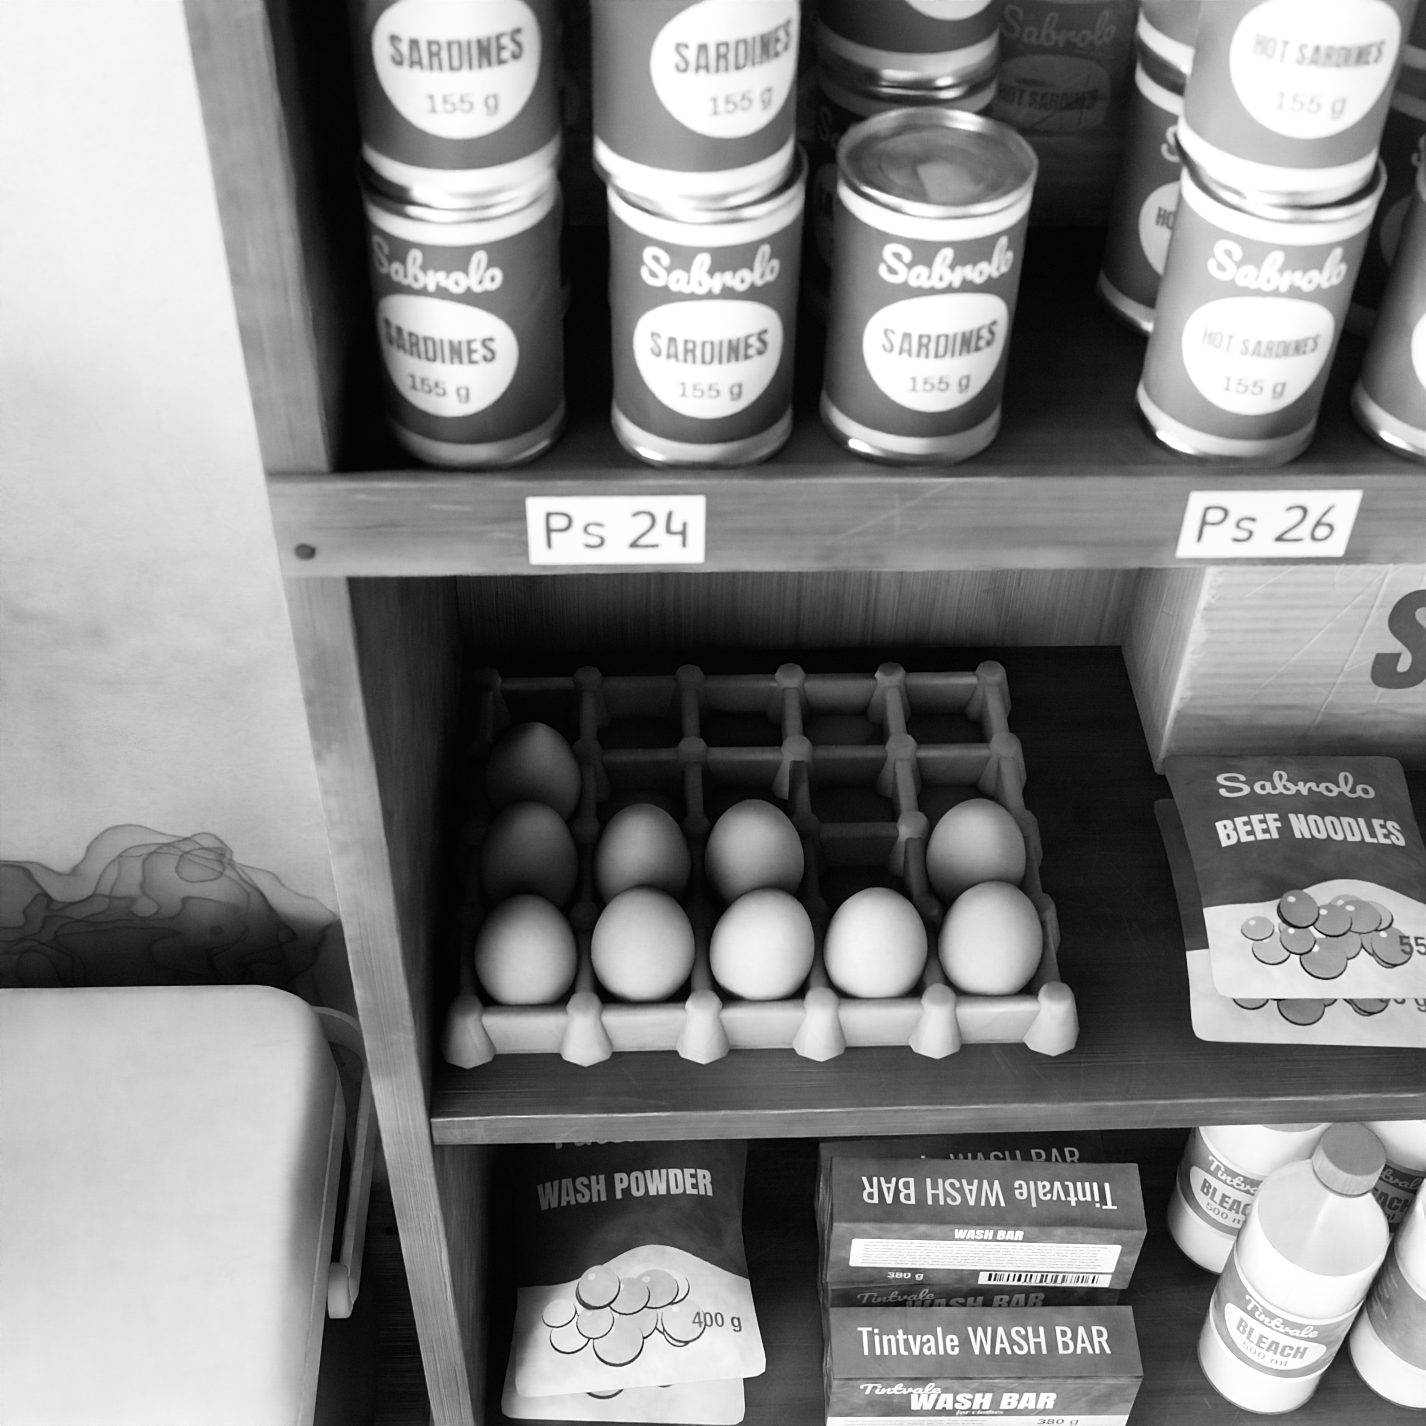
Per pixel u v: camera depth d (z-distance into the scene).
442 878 0.853
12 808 1.051
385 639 0.666
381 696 0.654
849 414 0.581
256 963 1.152
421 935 0.765
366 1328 1.155
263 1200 0.922
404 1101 0.768
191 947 1.140
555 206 0.542
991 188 0.537
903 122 0.561
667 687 0.926
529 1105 0.786
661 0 0.478
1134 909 0.864
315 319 0.525
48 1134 0.945
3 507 0.908
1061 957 0.844
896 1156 1.084
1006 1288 1.039
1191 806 0.848
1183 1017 0.823
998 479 0.554
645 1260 1.015
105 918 1.118
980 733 0.936
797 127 0.660
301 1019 1.000
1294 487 0.560
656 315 0.545
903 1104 0.789
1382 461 0.590
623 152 0.514
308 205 0.515
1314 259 0.536
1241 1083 0.799
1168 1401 1.046
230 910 1.117
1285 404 0.571
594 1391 0.983
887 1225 0.987
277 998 1.008
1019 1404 1.013
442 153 0.505
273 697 1.001
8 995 1.005
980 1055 0.807
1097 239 0.678
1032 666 0.976
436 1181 0.810
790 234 0.538
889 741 0.895
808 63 0.645
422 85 0.493
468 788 0.893
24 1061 0.976
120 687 0.992
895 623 0.973
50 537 0.922
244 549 0.932
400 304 0.542
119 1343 0.868
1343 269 0.543
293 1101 0.963
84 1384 0.854
